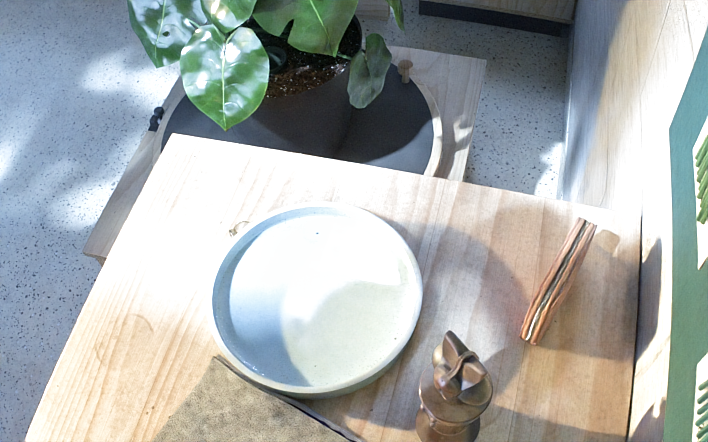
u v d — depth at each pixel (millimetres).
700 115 498
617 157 943
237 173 786
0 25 2377
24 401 1493
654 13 786
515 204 737
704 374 279
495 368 631
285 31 1236
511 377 624
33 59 2223
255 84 1031
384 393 624
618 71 1036
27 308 1643
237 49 1021
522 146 1846
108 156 1922
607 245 699
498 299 673
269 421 606
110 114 2023
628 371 616
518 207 735
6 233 1787
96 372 651
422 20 2177
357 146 1381
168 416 622
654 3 791
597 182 1099
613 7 1169
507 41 2098
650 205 690
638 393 585
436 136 1386
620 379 612
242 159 798
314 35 1017
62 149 1955
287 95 1144
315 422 604
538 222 722
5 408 1483
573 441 582
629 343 633
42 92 2114
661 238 620
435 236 720
